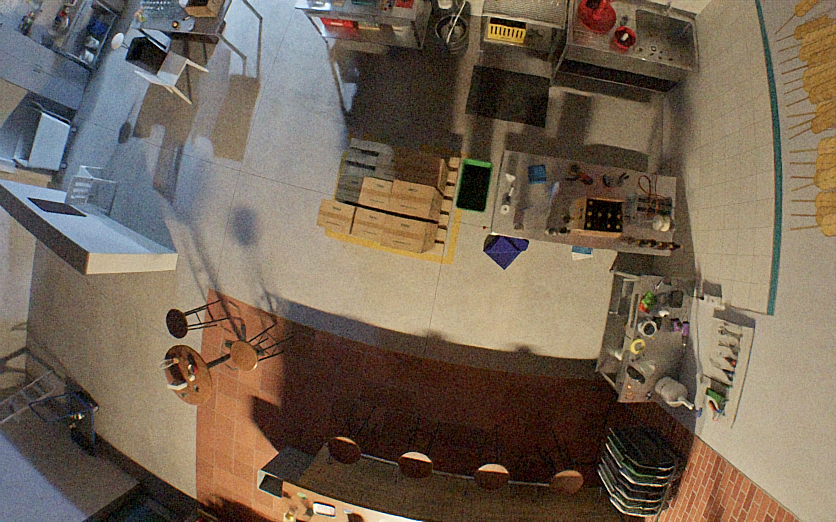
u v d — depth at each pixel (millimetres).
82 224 2854
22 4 2946
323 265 3578
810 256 1509
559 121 3998
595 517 2235
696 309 2530
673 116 3735
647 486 1753
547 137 3948
